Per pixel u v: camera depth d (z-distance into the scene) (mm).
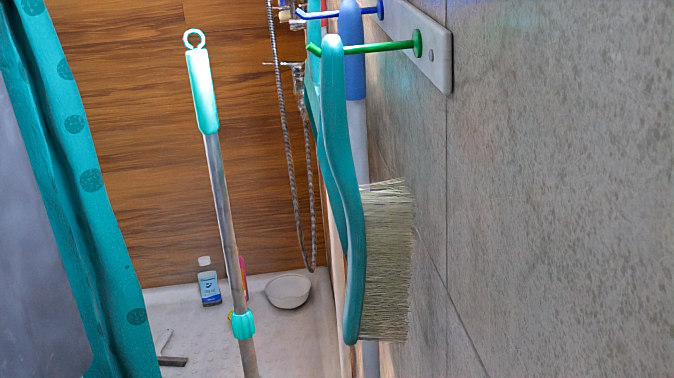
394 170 722
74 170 1434
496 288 396
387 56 680
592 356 273
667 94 198
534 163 311
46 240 873
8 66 1313
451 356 543
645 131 213
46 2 2084
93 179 1458
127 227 2452
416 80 553
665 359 217
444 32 423
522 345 361
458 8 406
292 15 1462
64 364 918
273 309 2439
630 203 227
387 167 778
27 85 1324
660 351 219
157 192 2407
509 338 382
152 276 2554
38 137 1381
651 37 203
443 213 512
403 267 554
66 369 923
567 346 298
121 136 2300
